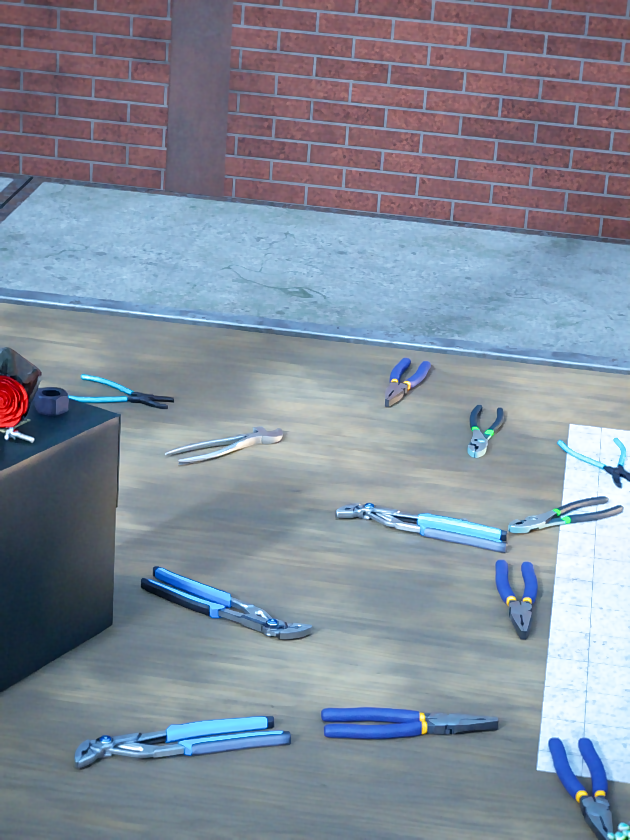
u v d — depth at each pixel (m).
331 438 3.117
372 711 2.347
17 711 2.321
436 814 2.184
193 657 2.463
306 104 5.948
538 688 2.449
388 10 5.809
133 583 2.631
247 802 2.181
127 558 2.696
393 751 2.296
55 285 5.253
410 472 3.018
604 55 5.764
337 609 2.602
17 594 2.333
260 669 2.447
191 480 2.940
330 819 2.162
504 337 5.115
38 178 6.145
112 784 2.196
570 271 5.648
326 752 2.284
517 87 5.836
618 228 5.946
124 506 2.844
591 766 2.269
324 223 5.913
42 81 6.044
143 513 2.827
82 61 6.002
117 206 5.932
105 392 3.228
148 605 2.578
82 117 6.067
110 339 3.449
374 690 2.419
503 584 2.667
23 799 2.158
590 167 5.891
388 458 3.061
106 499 2.437
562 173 5.910
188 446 3.027
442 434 3.161
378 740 2.315
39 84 6.049
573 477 3.039
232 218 5.898
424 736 2.330
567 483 3.017
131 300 5.186
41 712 2.323
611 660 2.524
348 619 2.579
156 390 3.251
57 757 2.238
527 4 5.743
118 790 2.186
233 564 2.700
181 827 2.130
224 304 5.204
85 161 6.117
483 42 5.802
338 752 2.286
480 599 2.654
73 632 2.452
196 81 5.975
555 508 2.934
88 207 5.904
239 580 2.659
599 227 5.954
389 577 2.695
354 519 2.854
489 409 3.270
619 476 3.038
